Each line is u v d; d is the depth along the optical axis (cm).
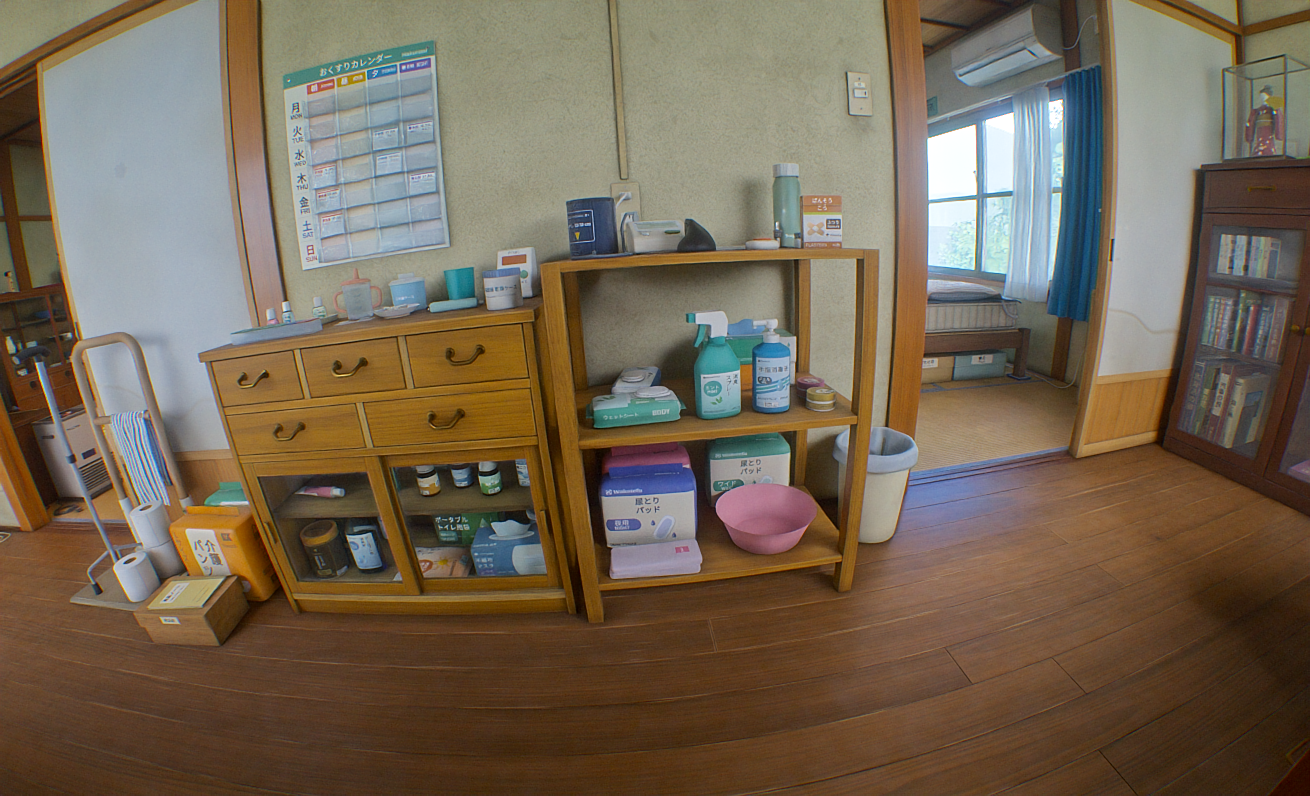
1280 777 41.1
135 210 112.7
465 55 111.8
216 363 91.2
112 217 112.0
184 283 122.0
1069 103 214.8
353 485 123.1
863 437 103.8
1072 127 211.3
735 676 94.7
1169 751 54.7
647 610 117.3
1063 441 183.9
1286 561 84.9
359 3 103.5
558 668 99.4
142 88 101.2
